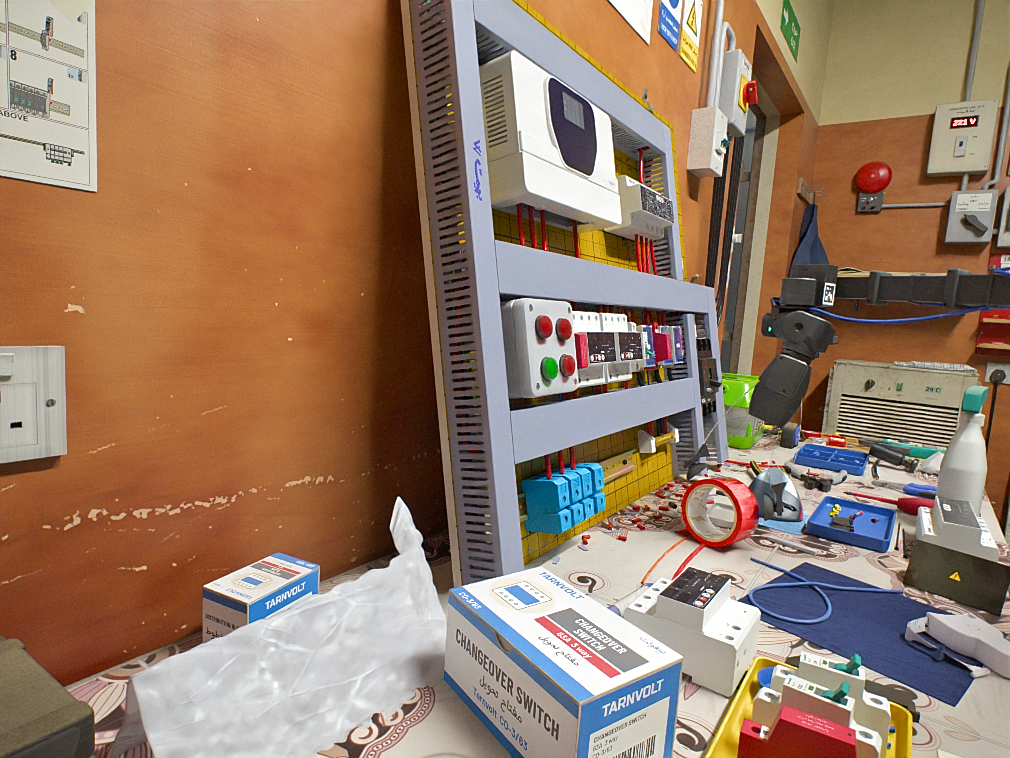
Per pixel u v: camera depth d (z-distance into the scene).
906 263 2.789
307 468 0.675
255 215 0.586
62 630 0.492
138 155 0.495
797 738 0.391
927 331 2.758
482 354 0.635
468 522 0.680
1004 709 0.542
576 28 1.023
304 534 0.683
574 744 0.387
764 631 0.653
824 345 0.841
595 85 0.913
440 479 0.873
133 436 0.519
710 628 0.554
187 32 0.514
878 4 2.791
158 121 0.504
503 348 0.665
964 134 2.571
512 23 0.728
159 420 0.535
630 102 1.026
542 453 0.716
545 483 0.754
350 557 0.746
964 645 0.626
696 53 1.486
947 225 2.615
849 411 2.708
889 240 2.823
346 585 0.535
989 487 2.660
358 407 0.726
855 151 2.881
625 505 1.038
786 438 1.629
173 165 0.518
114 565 0.519
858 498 1.192
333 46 0.635
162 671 0.404
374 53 0.680
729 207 1.759
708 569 0.806
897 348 2.830
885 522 1.041
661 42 1.316
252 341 0.600
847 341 2.949
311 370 0.663
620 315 0.950
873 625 0.680
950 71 2.652
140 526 0.533
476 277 0.634
